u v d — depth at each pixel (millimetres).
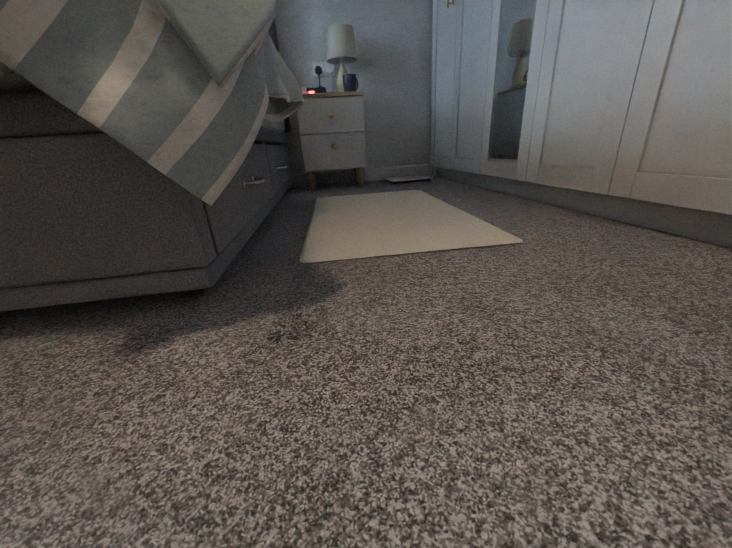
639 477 257
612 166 899
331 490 262
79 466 298
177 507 257
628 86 827
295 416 337
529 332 453
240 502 257
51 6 307
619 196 888
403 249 818
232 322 535
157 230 493
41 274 494
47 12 307
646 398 330
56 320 582
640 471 262
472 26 1580
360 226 1078
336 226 1100
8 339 529
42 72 321
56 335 531
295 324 502
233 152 439
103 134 436
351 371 399
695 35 679
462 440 298
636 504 239
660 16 735
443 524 234
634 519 230
